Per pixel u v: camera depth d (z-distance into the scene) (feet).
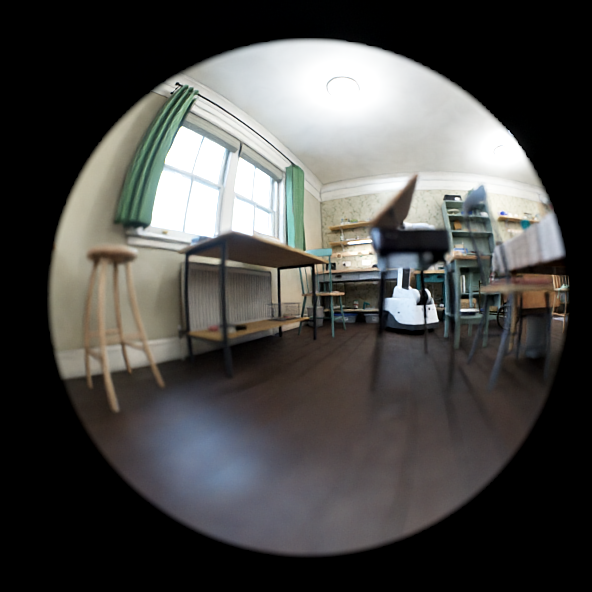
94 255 1.472
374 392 2.578
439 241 2.352
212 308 4.780
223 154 5.512
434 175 8.533
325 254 6.691
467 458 0.830
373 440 1.520
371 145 7.230
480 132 3.674
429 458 1.051
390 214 2.603
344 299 11.558
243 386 2.888
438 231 2.345
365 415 2.008
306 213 10.270
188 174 4.246
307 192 10.430
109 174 1.905
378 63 2.285
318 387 2.907
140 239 3.069
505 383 1.691
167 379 2.721
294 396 2.618
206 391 2.560
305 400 2.495
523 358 2.126
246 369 3.678
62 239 1.226
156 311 3.570
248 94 3.901
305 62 2.600
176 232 4.238
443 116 3.902
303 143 7.376
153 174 2.590
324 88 3.892
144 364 3.094
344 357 4.407
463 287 7.893
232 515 0.600
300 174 8.333
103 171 1.718
